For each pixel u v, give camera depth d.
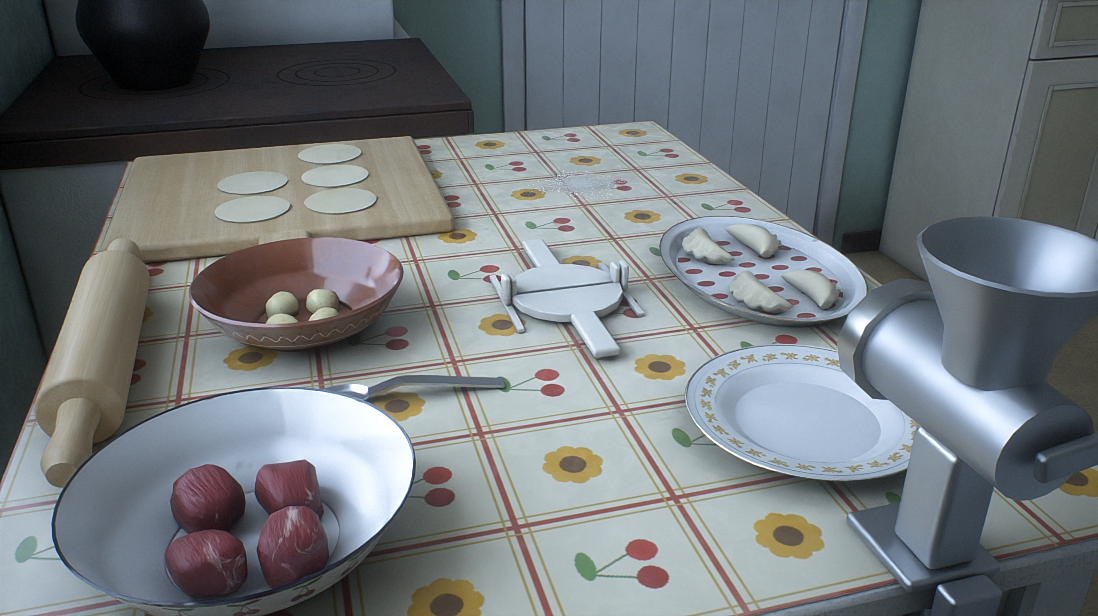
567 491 0.581
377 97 1.377
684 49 2.386
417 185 1.033
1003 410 0.430
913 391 0.478
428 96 1.382
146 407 0.666
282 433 0.593
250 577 0.508
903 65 2.584
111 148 1.250
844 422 0.642
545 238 0.949
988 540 0.541
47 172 1.246
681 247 0.919
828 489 0.584
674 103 2.444
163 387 0.690
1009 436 0.422
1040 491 0.444
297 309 0.783
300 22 1.722
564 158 1.186
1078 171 2.328
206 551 0.485
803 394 0.674
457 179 1.112
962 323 0.430
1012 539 0.542
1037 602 0.599
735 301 0.811
